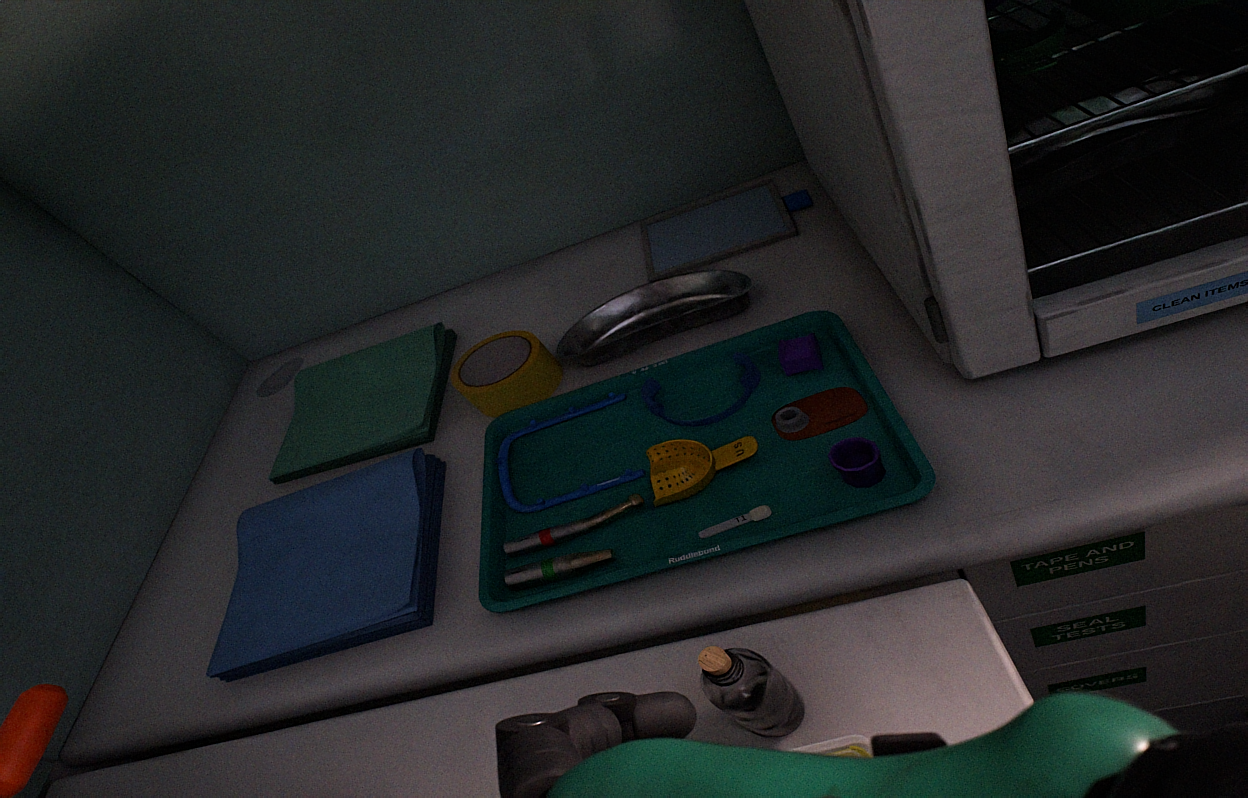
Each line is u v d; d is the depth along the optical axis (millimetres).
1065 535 480
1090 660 692
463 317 968
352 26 775
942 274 478
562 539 612
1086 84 476
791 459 592
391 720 563
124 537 818
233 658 643
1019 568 546
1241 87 547
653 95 850
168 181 891
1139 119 595
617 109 860
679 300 802
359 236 965
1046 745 123
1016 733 130
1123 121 599
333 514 718
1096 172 567
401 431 803
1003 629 627
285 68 802
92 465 821
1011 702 415
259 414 990
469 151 887
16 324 814
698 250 858
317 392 927
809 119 681
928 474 515
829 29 419
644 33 799
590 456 683
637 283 869
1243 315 535
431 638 605
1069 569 553
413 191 921
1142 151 559
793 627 495
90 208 911
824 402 622
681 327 758
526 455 718
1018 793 120
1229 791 99
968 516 504
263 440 937
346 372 922
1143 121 595
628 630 548
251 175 892
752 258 817
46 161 863
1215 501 461
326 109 838
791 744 443
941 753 139
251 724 630
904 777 135
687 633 594
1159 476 474
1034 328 521
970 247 463
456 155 889
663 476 617
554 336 855
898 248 541
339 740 568
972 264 473
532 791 179
